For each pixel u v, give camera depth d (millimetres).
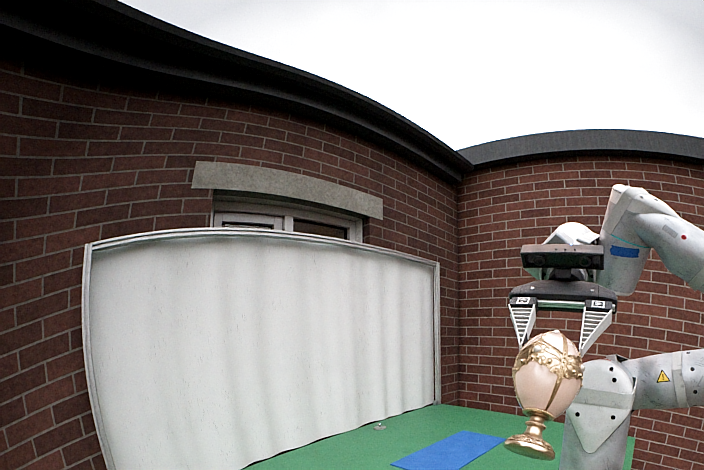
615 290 482
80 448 596
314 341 1300
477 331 2279
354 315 1423
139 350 693
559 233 391
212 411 993
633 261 418
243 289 948
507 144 1437
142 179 421
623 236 387
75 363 514
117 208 407
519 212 1730
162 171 468
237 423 1088
